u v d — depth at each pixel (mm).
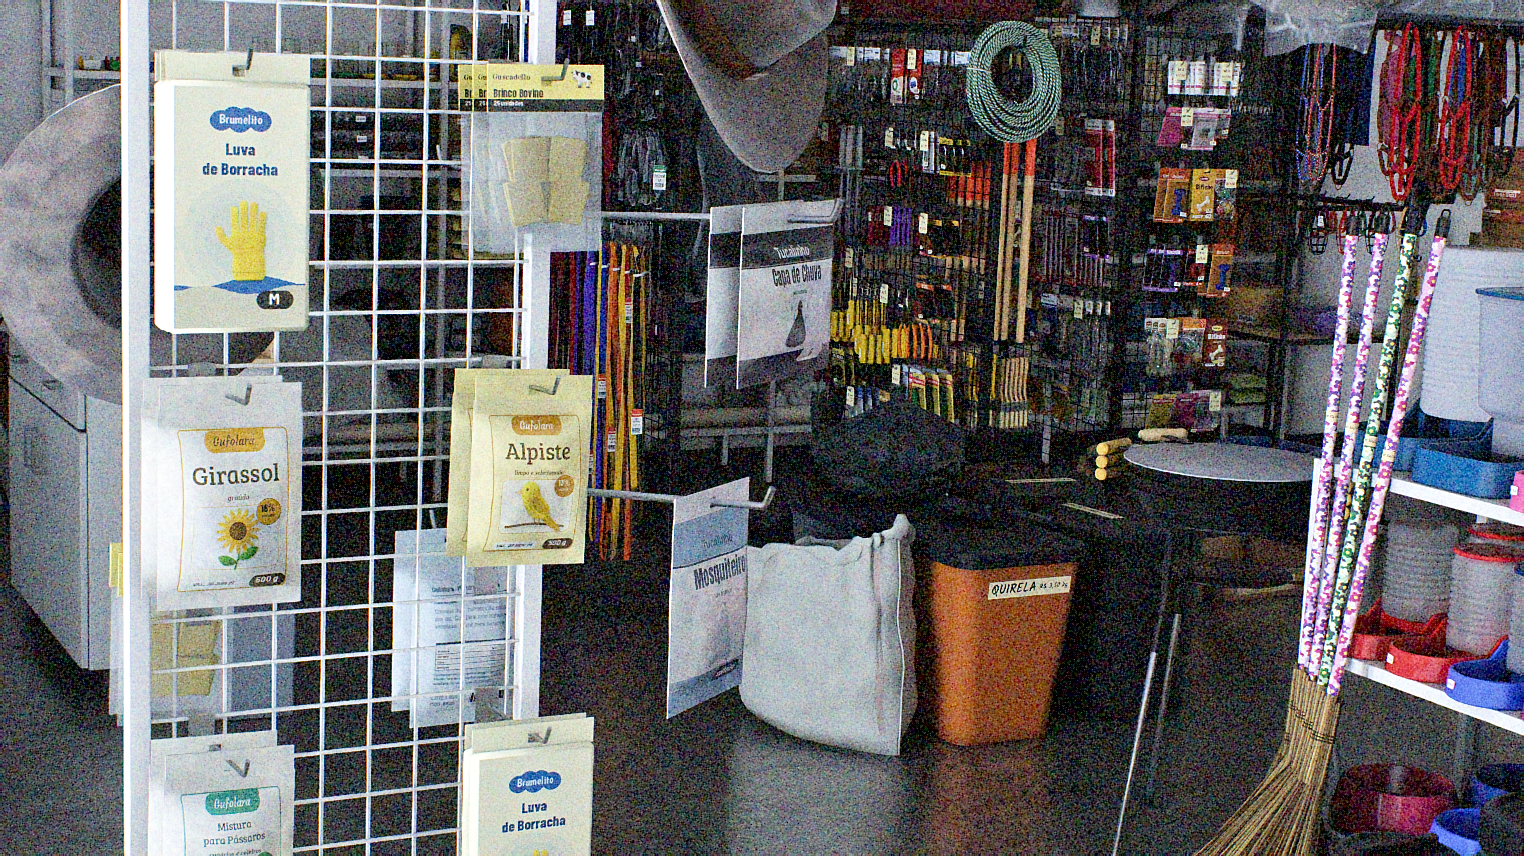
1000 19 7177
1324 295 10257
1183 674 6029
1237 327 8603
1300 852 4079
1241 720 5999
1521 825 3377
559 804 2332
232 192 2080
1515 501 3879
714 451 9316
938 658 5681
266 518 2149
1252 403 10120
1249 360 10523
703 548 2301
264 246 2102
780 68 2331
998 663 5643
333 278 8483
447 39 8100
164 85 2060
